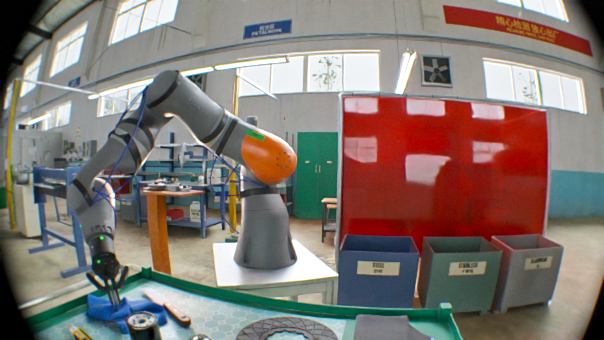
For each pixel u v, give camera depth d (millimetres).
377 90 6140
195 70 4230
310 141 5923
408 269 1896
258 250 938
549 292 1612
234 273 870
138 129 686
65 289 506
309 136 5924
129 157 665
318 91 6429
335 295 893
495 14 5245
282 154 919
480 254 1773
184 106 755
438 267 1847
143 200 4827
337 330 581
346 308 656
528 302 1664
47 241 2471
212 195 6431
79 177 561
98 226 566
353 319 634
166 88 708
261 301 704
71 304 469
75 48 8766
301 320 616
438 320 587
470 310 1789
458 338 473
